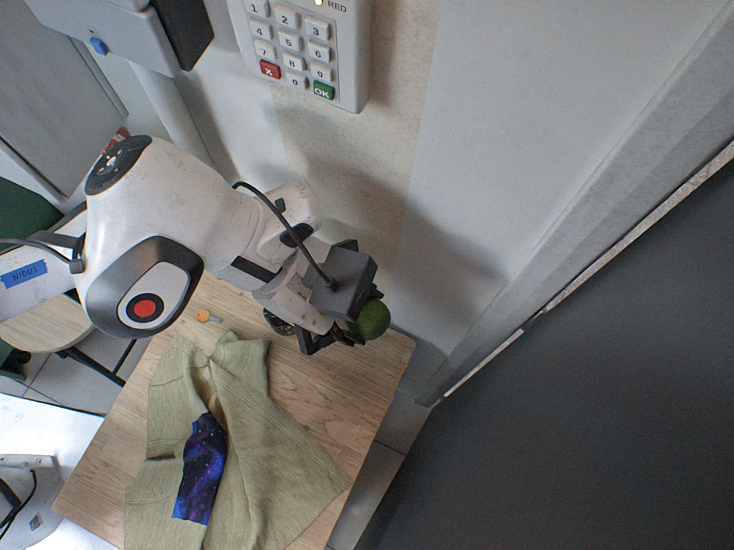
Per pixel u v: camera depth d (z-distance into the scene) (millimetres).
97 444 973
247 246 513
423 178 530
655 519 197
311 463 955
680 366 246
